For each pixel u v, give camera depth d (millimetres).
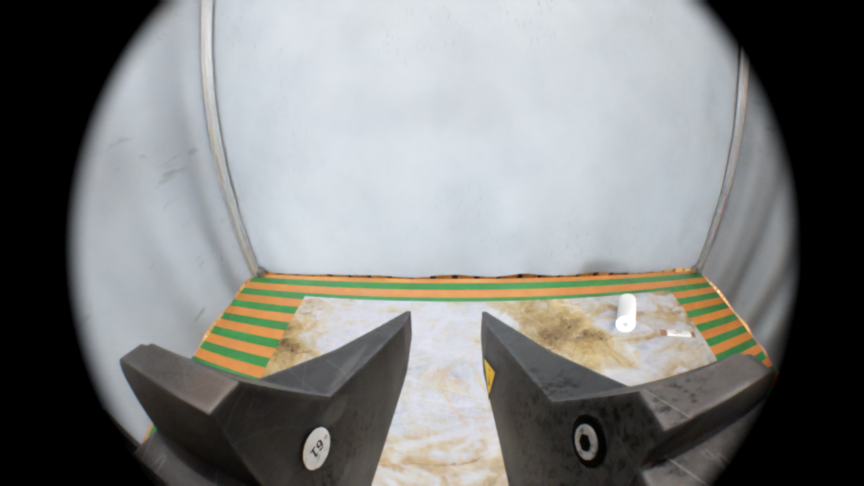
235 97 410
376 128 453
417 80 407
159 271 323
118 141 200
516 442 51
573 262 572
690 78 317
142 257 280
